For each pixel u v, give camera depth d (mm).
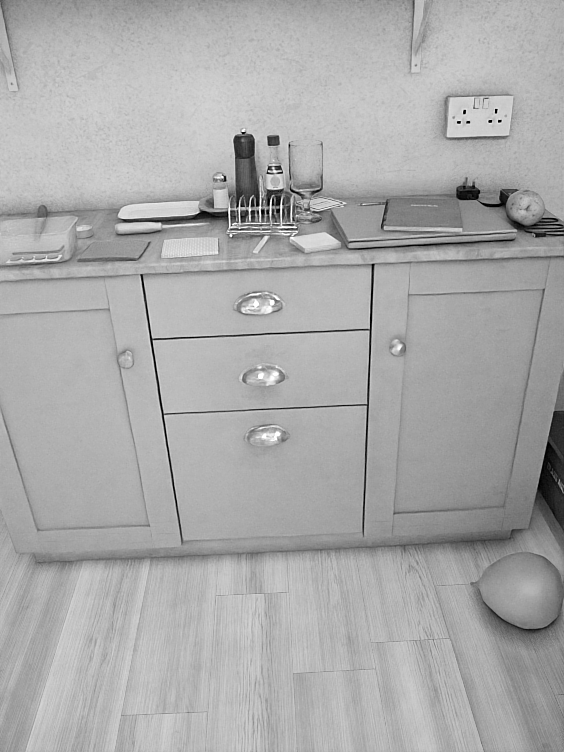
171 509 1513
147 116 1453
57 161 1495
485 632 1421
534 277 1250
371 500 1519
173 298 1248
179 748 1217
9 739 1240
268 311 1240
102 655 1405
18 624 1484
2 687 1341
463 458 1476
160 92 1429
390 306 1271
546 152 1520
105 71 1403
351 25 1374
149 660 1390
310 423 1404
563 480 1643
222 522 1538
